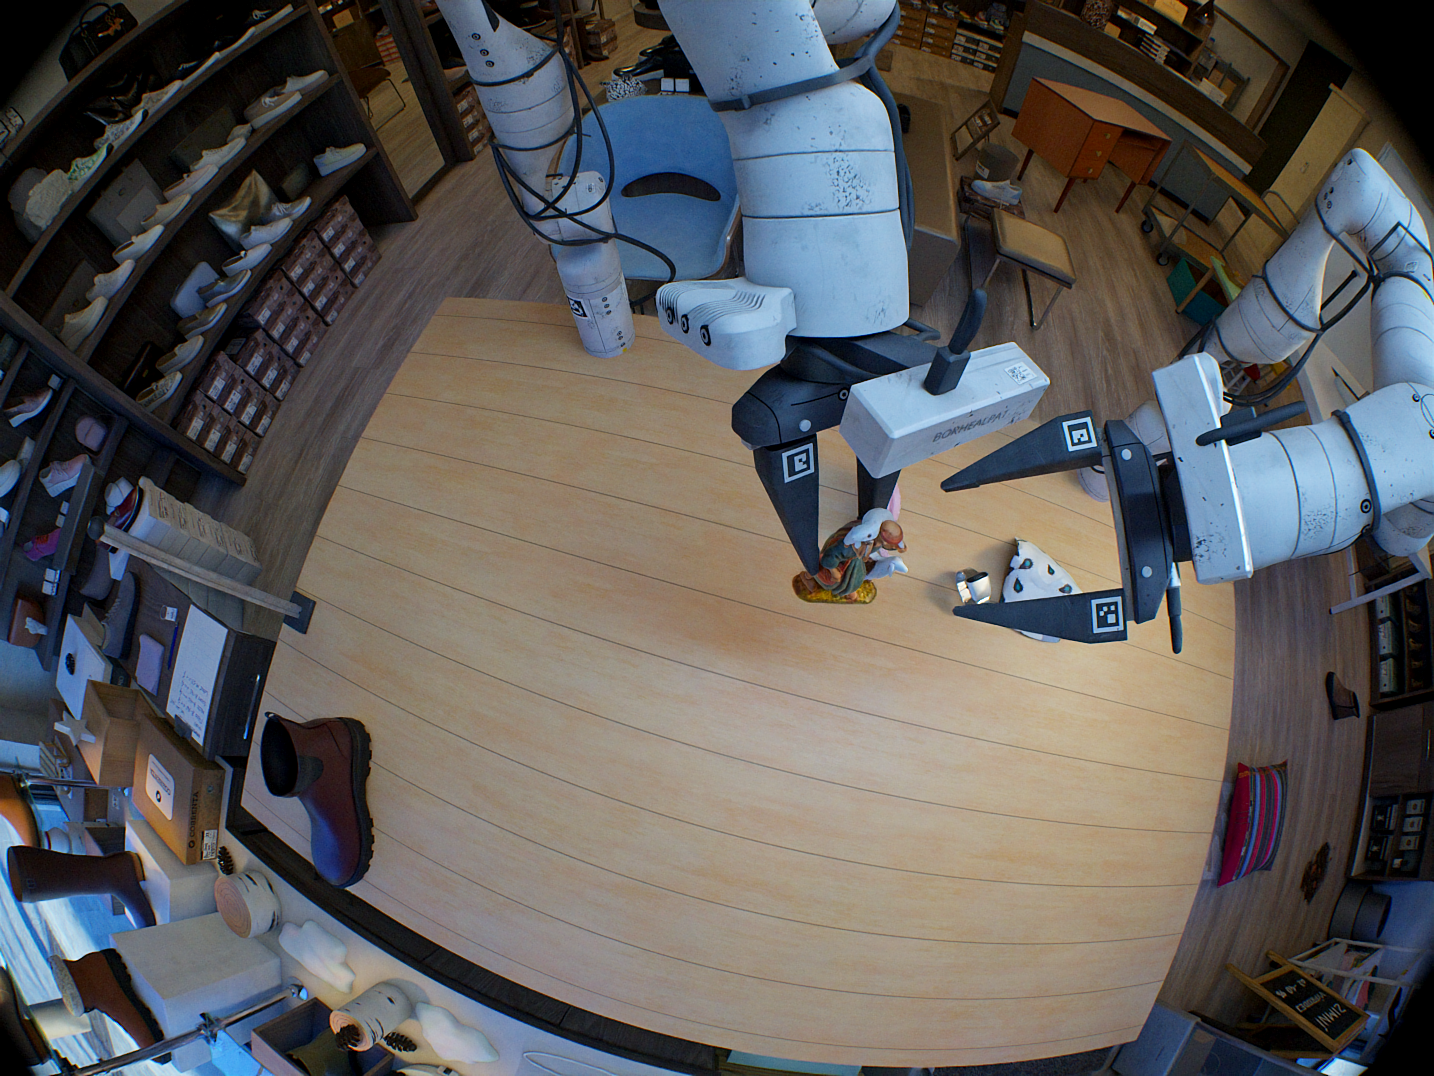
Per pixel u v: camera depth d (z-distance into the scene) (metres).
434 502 0.760
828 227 0.167
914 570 0.700
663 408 0.789
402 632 0.701
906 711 0.645
